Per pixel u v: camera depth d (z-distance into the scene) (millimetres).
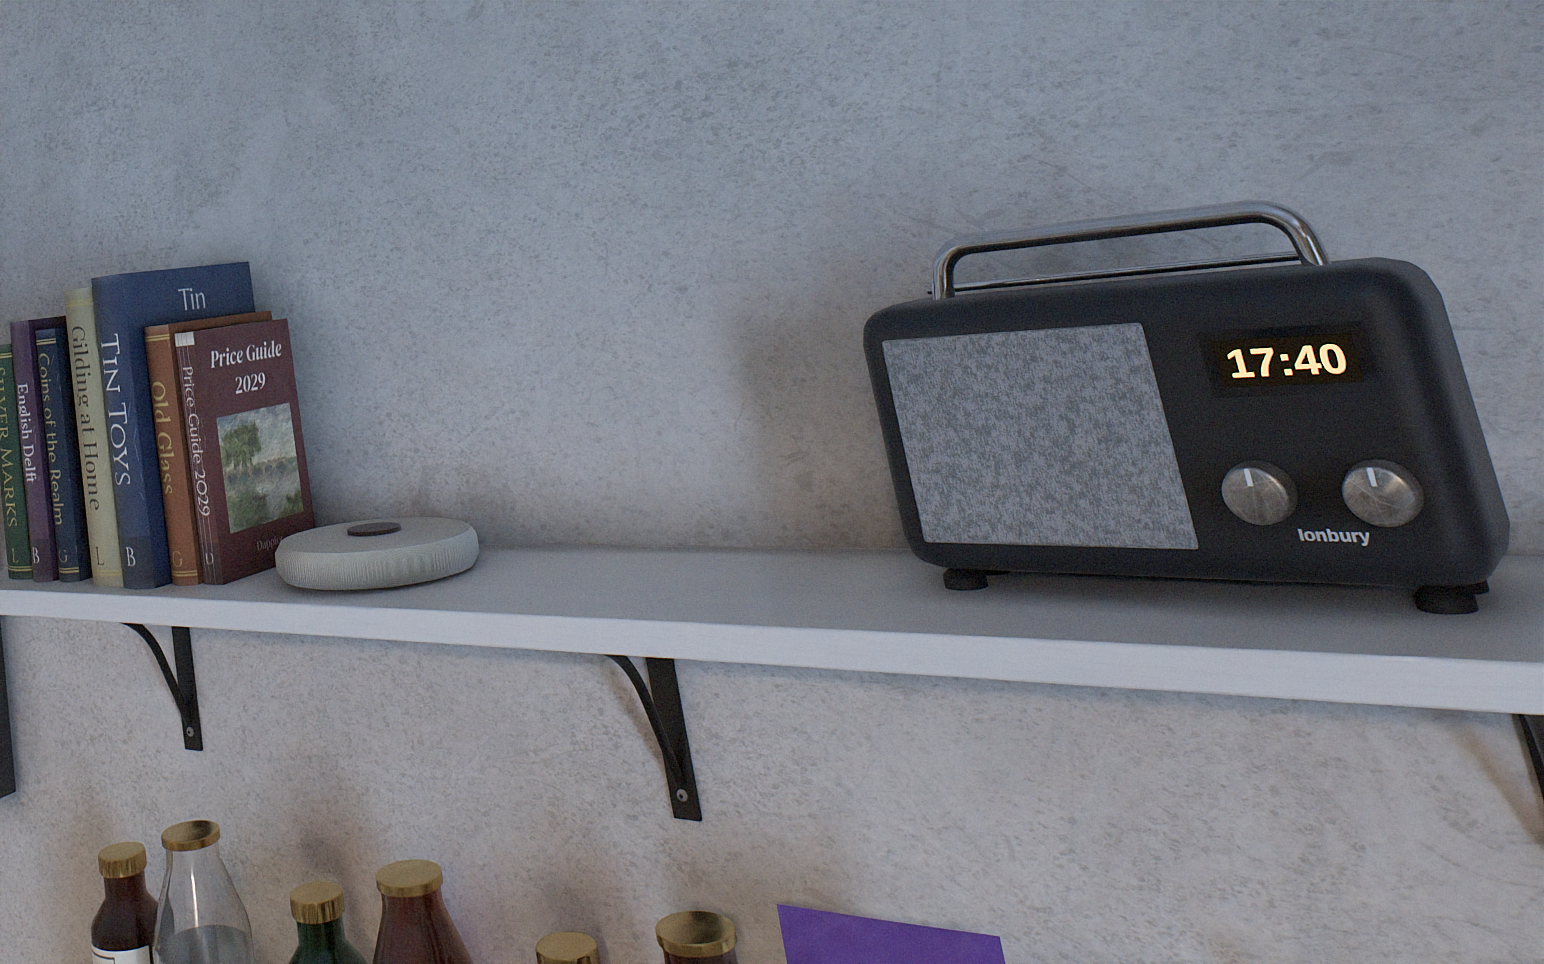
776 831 950
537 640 857
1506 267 732
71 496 1186
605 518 1046
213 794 1273
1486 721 724
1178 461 708
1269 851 778
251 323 1169
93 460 1150
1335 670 610
